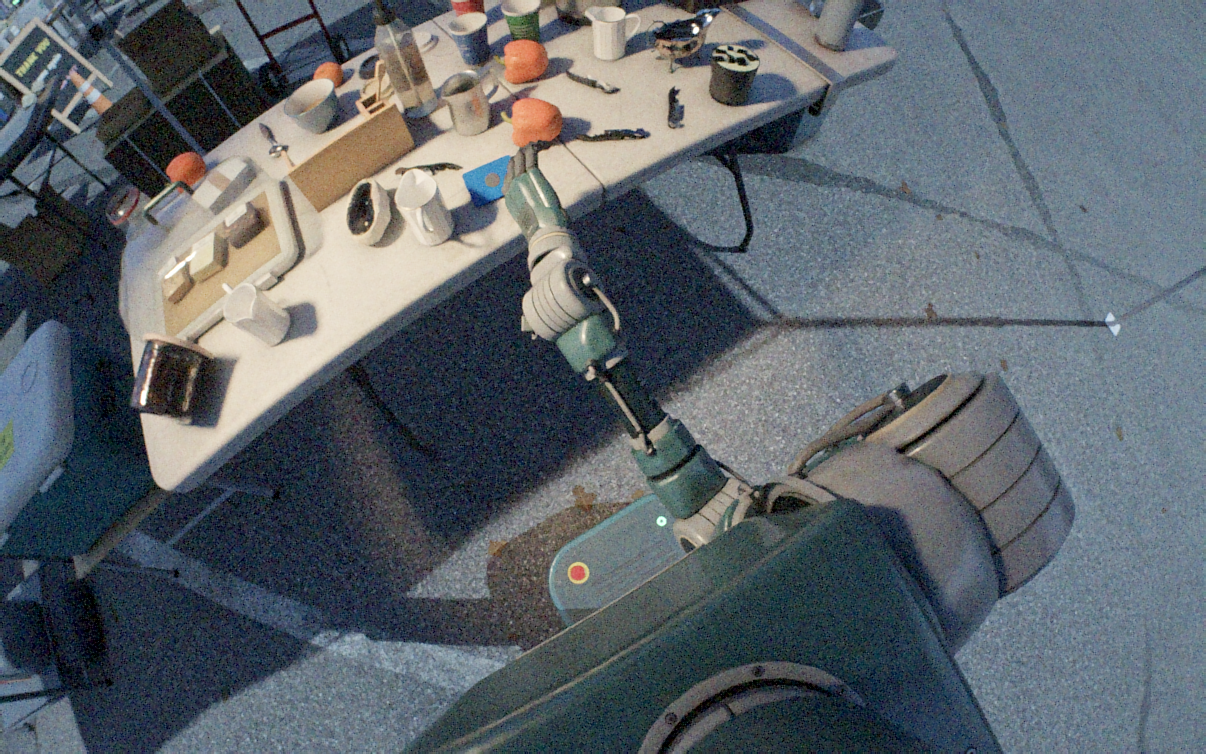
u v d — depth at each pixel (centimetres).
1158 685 99.6
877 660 12.1
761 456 131.7
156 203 53.3
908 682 11.8
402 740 106.7
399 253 66.7
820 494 16.9
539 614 118.8
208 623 113.8
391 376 139.5
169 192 53.7
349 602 118.5
